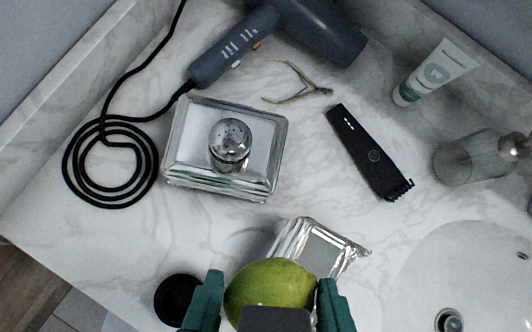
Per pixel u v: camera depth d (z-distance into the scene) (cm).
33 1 32.3
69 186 46.8
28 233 45.5
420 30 51.6
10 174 41.7
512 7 43.1
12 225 45.4
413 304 68.1
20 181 44.4
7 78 35.3
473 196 56.4
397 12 51.3
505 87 51.2
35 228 45.7
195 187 47.1
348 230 52.2
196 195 49.8
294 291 24.5
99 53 42.9
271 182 42.0
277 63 55.3
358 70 57.3
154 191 49.0
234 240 49.4
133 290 46.3
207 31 54.4
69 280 45.3
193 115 41.4
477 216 55.9
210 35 54.4
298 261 40.1
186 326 19.6
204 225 49.2
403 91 53.8
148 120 50.0
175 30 53.7
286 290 24.3
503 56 49.7
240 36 49.8
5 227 45.2
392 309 66.6
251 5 52.0
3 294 118.4
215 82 53.2
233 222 49.9
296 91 54.9
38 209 46.2
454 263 69.8
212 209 49.7
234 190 42.3
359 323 50.0
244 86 53.8
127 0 42.8
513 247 62.6
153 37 52.4
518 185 58.1
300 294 24.7
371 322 50.3
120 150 49.2
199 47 53.8
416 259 68.6
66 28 38.4
